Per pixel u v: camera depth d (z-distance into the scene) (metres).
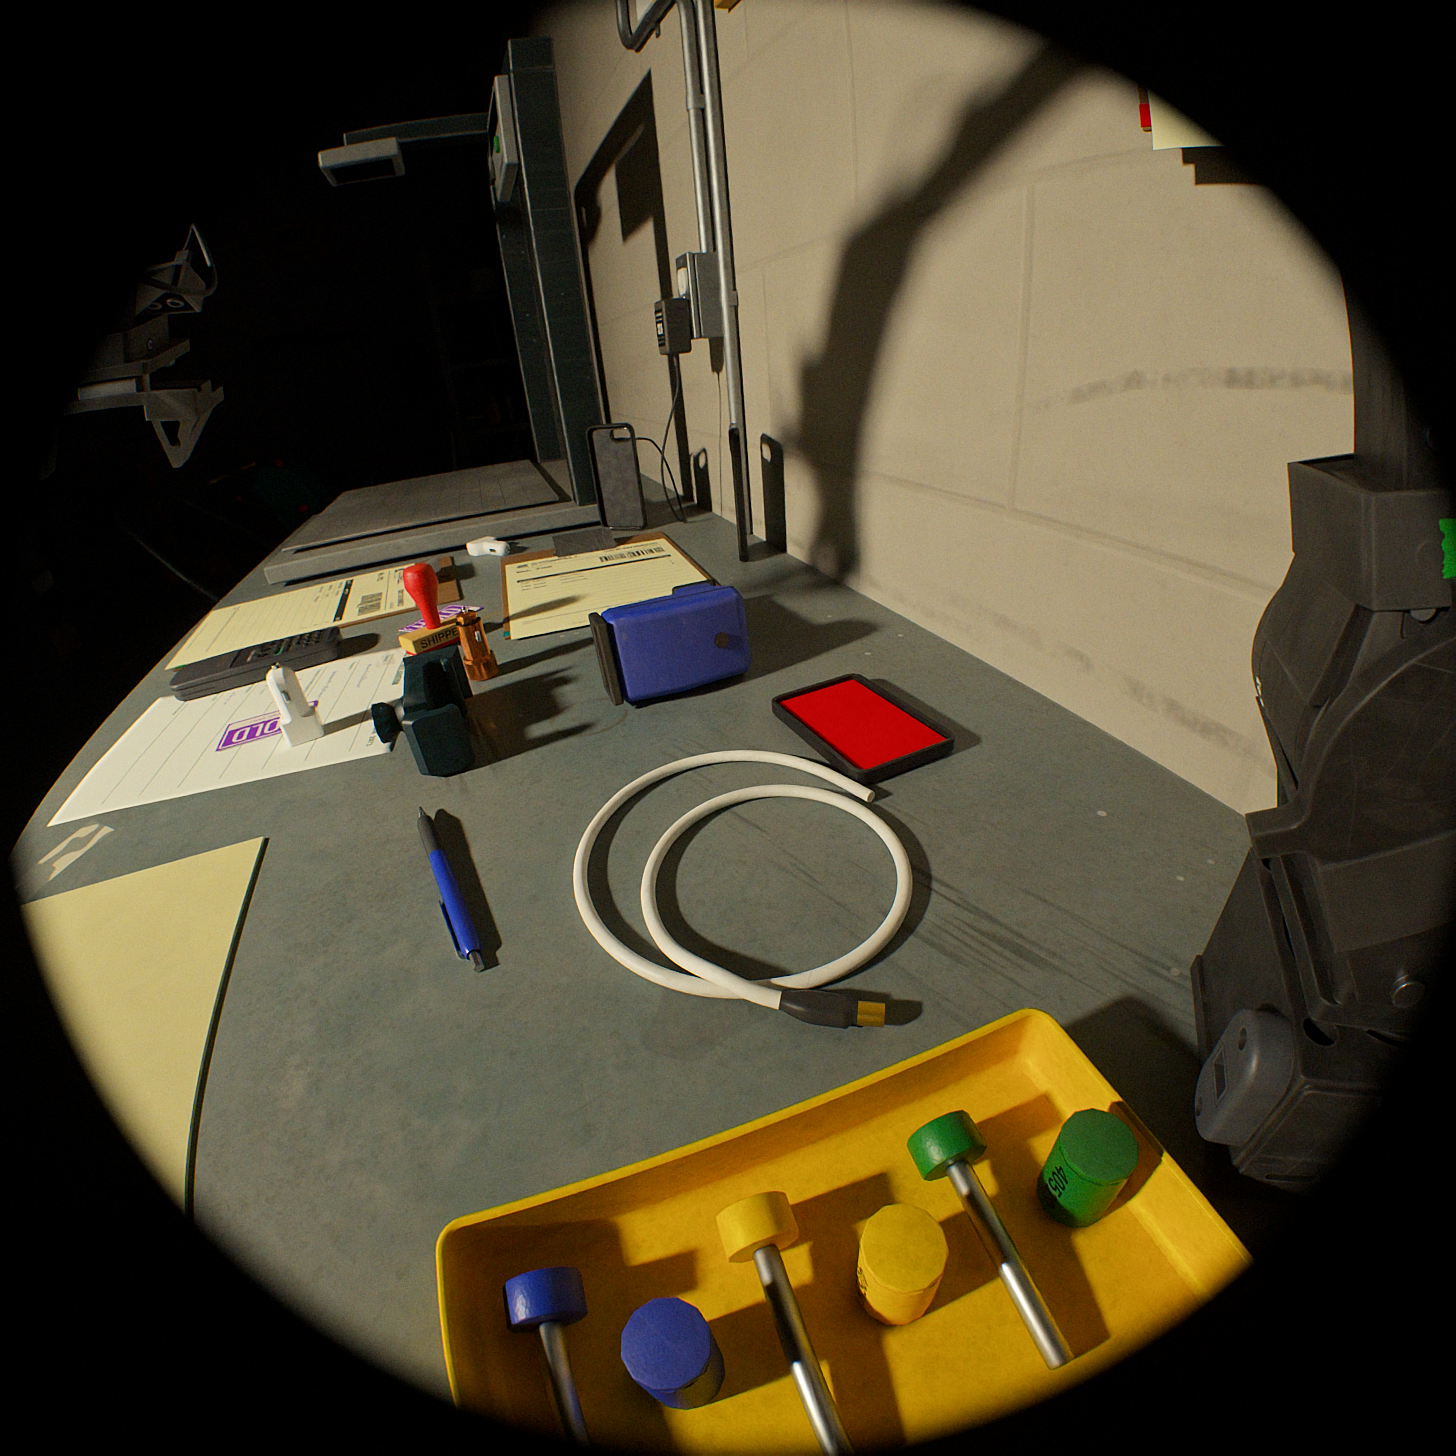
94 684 3.128
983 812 0.345
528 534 1.003
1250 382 0.263
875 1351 0.149
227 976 0.277
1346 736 0.111
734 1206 0.168
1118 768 0.369
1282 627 0.146
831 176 0.510
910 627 0.570
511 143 0.741
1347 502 0.107
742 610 0.482
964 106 0.357
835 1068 0.228
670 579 0.730
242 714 0.522
